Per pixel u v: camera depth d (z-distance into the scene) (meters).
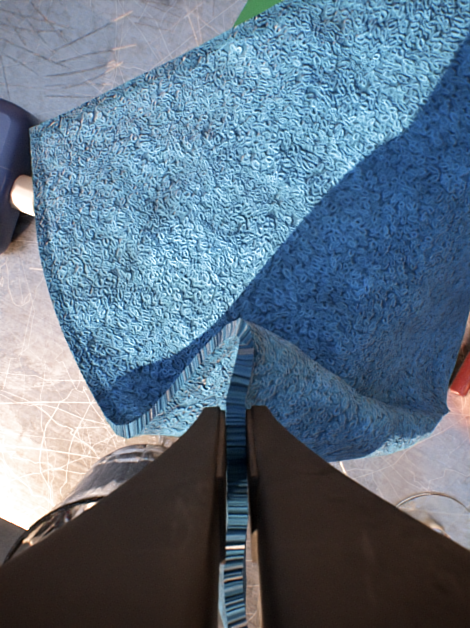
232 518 0.097
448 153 0.128
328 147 0.132
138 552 0.060
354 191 0.133
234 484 0.098
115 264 0.142
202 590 0.055
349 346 0.143
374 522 0.065
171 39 0.296
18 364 0.324
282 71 0.133
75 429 0.331
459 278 0.158
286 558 0.059
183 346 0.148
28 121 0.275
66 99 0.300
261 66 0.135
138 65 0.298
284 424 0.120
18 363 0.324
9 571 0.057
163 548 0.060
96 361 0.146
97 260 0.143
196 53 0.143
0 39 0.294
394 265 0.139
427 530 0.063
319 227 0.135
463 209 0.137
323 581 0.054
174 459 0.083
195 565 0.058
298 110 0.133
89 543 0.062
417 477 0.341
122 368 0.148
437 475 0.341
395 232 0.136
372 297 0.140
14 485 0.336
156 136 0.145
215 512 0.072
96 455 0.334
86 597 0.053
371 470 0.340
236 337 0.117
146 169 0.144
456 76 0.123
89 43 0.296
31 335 0.321
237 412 0.101
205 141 0.141
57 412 0.329
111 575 0.056
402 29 0.123
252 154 0.137
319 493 0.072
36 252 0.313
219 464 0.083
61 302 0.145
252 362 0.105
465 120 0.125
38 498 0.338
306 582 0.054
